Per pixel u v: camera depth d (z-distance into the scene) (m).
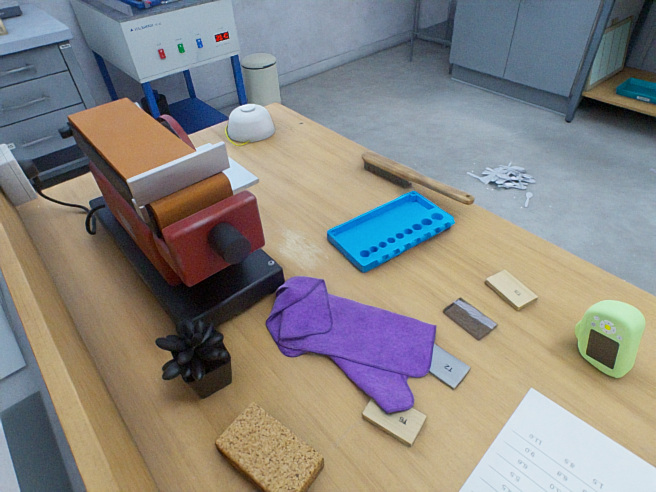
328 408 0.536
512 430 0.505
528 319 0.622
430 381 0.557
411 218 0.801
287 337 0.599
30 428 0.597
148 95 2.118
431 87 3.430
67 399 0.341
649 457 0.476
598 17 2.538
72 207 0.880
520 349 0.585
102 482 0.294
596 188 2.342
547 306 0.637
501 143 2.739
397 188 0.877
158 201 0.515
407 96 3.326
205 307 0.601
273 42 3.339
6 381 0.654
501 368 0.566
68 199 0.903
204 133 1.094
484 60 3.169
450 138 2.816
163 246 0.536
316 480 0.475
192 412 0.540
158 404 0.550
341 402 0.541
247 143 1.045
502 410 0.524
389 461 0.486
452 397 0.539
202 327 0.522
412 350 0.582
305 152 1.001
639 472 0.465
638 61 3.022
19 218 0.813
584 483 0.460
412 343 0.592
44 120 2.013
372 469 0.480
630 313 0.502
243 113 1.039
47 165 2.404
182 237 0.485
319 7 3.452
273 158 0.987
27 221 0.852
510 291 0.650
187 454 0.502
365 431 0.512
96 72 2.654
